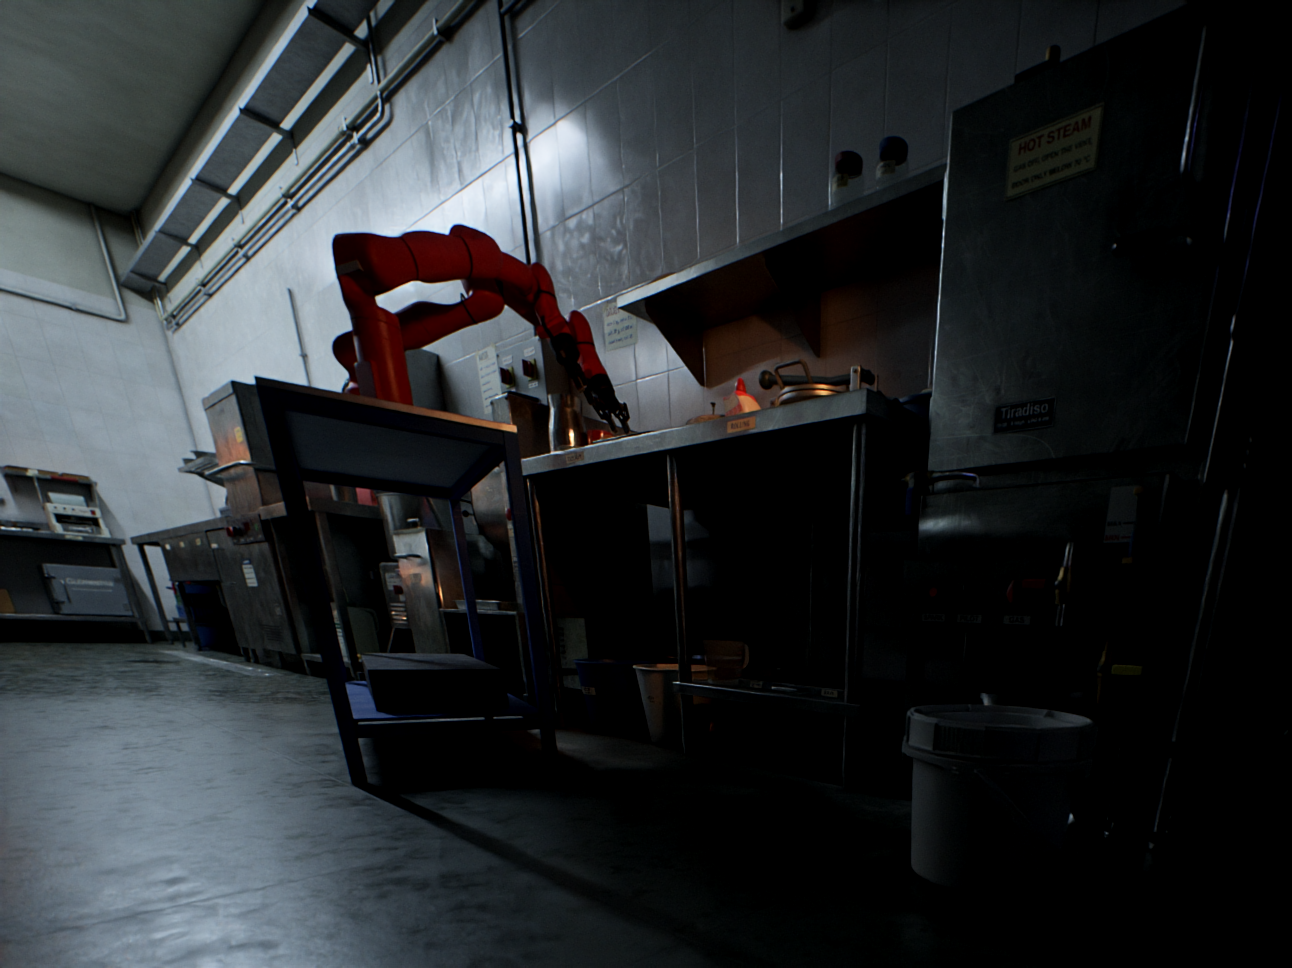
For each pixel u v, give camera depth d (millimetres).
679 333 2318
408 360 3344
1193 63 1012
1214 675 1709
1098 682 1295
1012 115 1169
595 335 2717
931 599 1449
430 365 3420
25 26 3755
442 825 1276
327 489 3748
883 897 1025
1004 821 992
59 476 5418
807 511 2323
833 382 1574
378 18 3016
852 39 1831
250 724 2239
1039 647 1961
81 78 4116
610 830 1290
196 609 5638
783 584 2471
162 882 965
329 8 2943
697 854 1178
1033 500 1256
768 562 2487
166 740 1929
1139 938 922
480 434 1480
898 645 2245
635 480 2262
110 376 5723
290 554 3678
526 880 1031
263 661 4642
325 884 983
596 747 2103
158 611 5795
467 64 2751
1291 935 952
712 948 842
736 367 2344
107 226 5525
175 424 6083
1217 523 1102
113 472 5862
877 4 1770
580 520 2435
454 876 1034
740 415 1544
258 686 3256
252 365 4922
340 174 3540
